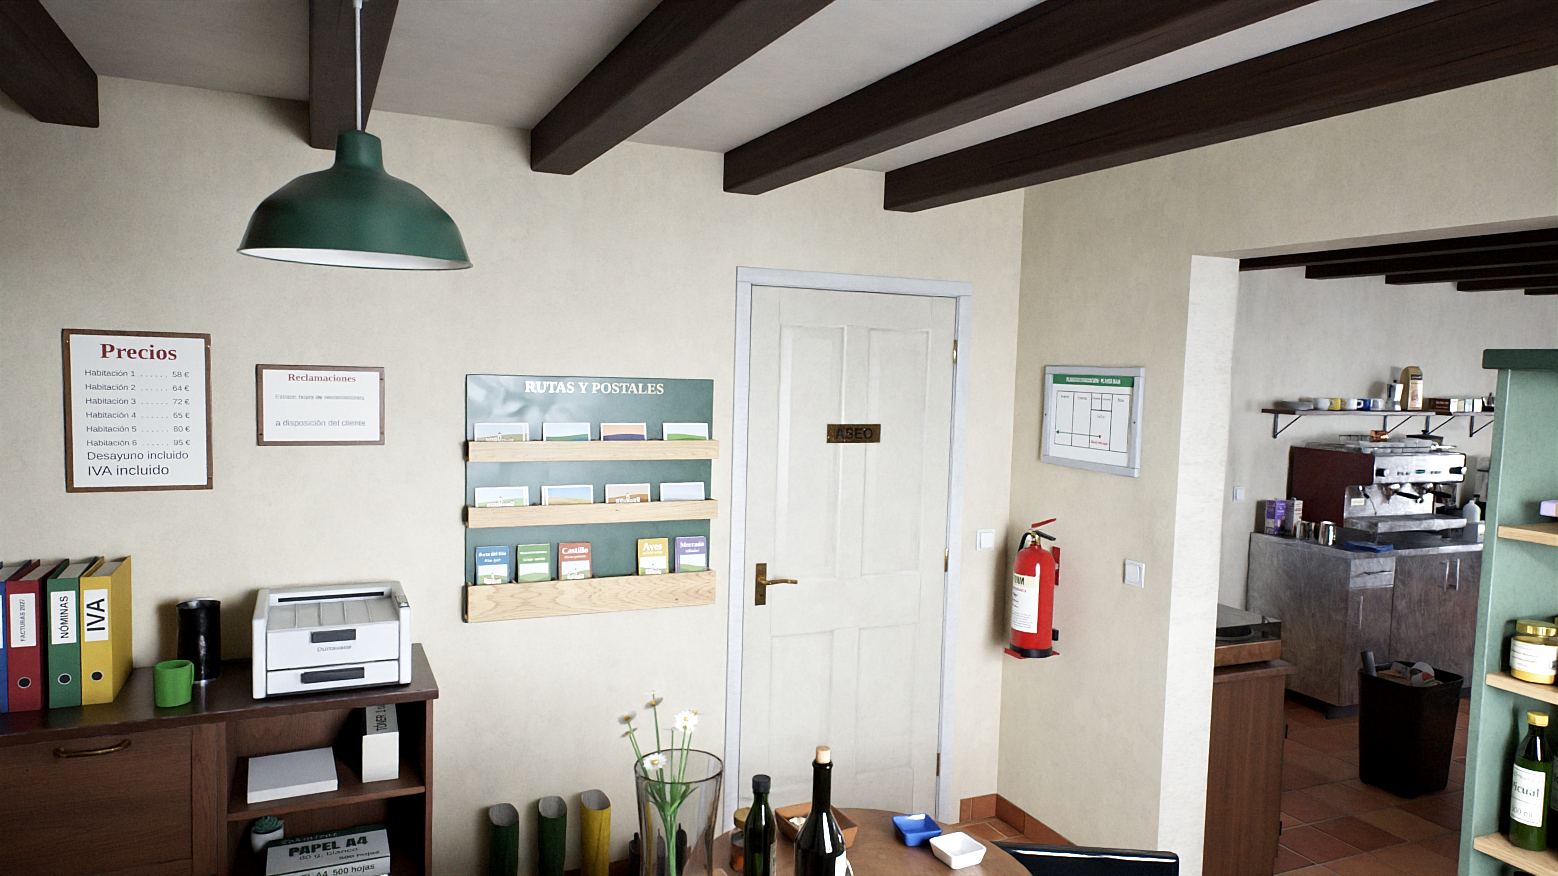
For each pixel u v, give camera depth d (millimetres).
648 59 2076
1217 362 3289
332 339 2992
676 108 2849
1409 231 2584
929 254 3801
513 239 3179
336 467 3024
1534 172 2326
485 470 3186
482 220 3137
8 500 2711
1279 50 2202
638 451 3316
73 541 2776
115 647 2608
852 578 3782
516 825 3163
